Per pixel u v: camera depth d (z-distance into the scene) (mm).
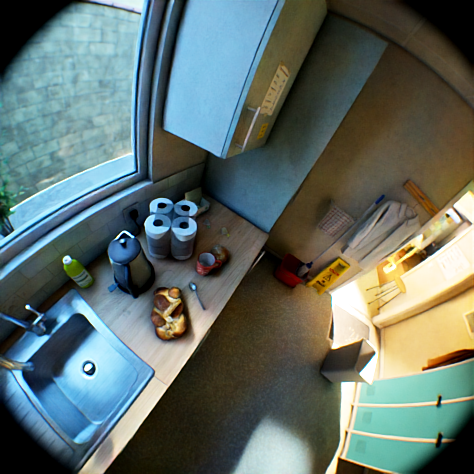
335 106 542
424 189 970
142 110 463
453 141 646
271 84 427
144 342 510
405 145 895
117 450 240
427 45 334
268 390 1204
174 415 870
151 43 299
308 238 1868
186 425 846
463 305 1005
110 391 442
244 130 506
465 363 525
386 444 607
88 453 191
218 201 1174
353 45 353
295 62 431
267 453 816
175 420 847
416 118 739
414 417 606
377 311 2299
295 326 1713
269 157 827
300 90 564
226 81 366
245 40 275
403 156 948
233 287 791
